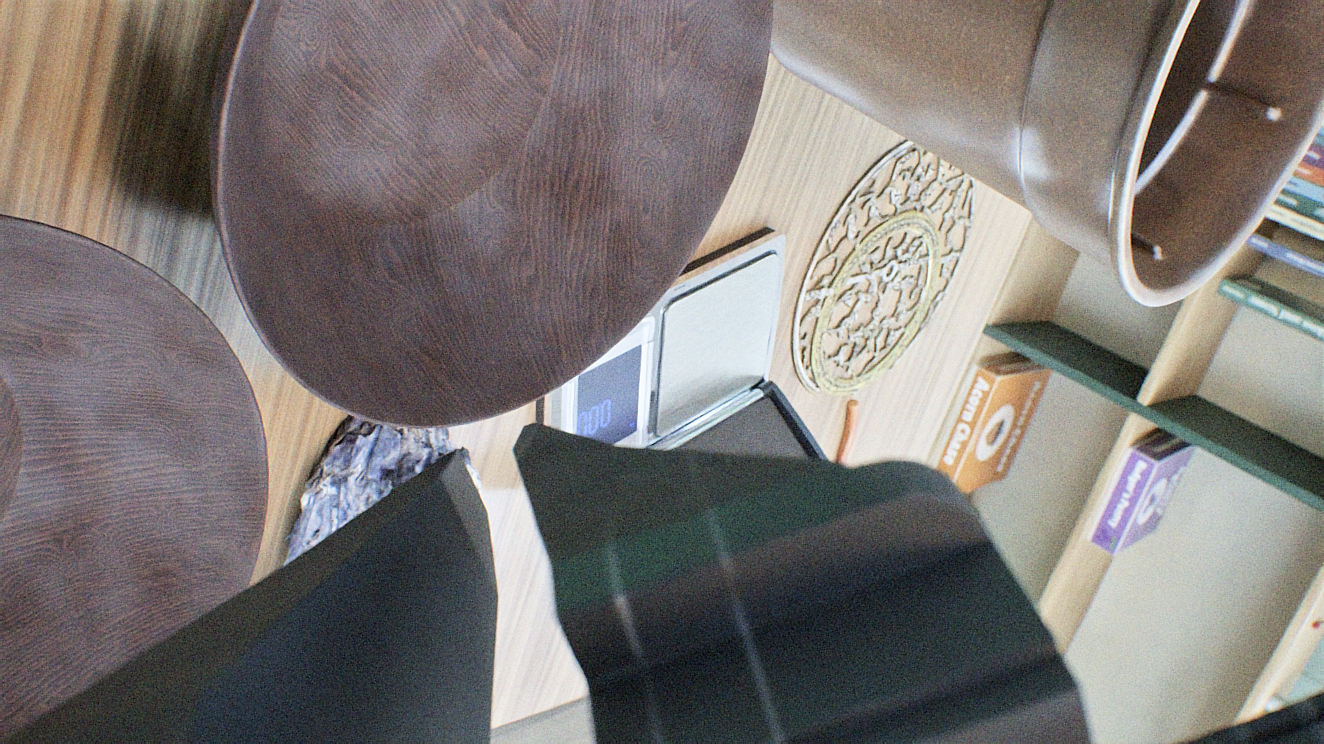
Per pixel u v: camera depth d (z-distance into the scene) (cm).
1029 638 7.7
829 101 51.1
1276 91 45.2
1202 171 45.8
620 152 40.3
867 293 60.3
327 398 32.1
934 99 40.2
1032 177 38.3
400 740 11.8
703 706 8.1
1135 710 261.5
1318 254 235.6
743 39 38.5
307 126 33.9
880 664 8.0
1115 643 263.6
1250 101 45.4
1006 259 70.2
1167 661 256.9
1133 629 261.1
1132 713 261.9
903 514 8.4
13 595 33.0
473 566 15.0
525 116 39.4
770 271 51.8
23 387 31.2
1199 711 253.3
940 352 69.5
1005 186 40.9
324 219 35.5
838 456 65.9
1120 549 238.2
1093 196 36.5
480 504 16.5
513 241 39.7
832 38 42.5
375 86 34.9
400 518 13.3
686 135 40.1
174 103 31.1
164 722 8.8
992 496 279.5
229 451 31.7
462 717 13.4
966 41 38.0
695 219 40.3
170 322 28.9
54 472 32.5
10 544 32.9
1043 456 271.7
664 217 40.4
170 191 32.1
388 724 11.7
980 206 65.0
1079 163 36.2
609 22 38.8
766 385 55.2
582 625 8.4
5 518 32.7
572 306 39.8
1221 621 249.9
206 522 32.8
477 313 38.5
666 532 8.8
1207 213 44.9
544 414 46.3
